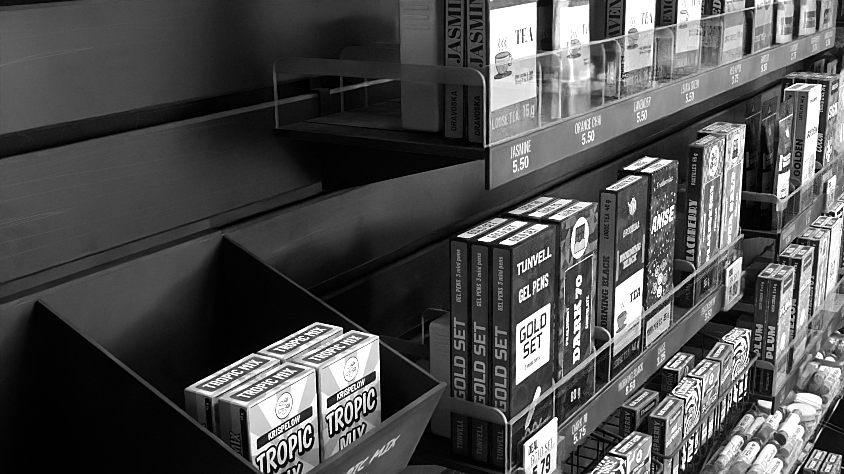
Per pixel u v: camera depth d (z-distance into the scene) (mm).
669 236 942
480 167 974
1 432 562
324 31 754
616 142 1245
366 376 614
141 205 630
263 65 704
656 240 914
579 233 771
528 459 729
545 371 753
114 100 602
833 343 2122
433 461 749
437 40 663
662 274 941
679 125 1474
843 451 2307
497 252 689
